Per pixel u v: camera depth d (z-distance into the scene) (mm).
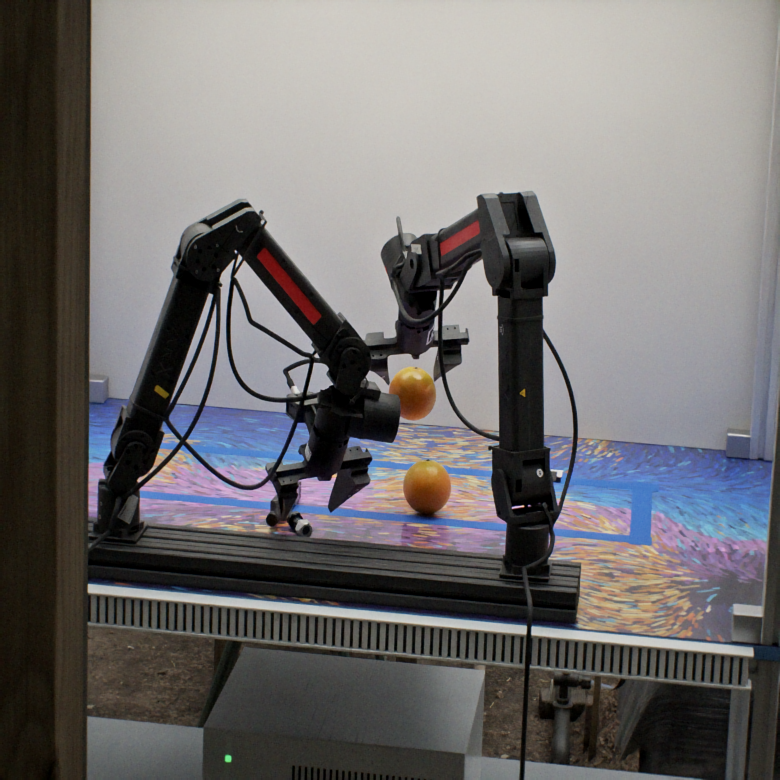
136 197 3983
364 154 3913
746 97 3807
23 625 1221
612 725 4601
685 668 3084
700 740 4331
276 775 3572
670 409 3934
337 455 3307
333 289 3970
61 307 1194
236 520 3475
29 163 1168
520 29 3834
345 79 3891
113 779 3910
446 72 3866
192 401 4046
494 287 3127
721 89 3810
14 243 1177
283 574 3174
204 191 3964
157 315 4022
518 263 3111
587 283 3908
